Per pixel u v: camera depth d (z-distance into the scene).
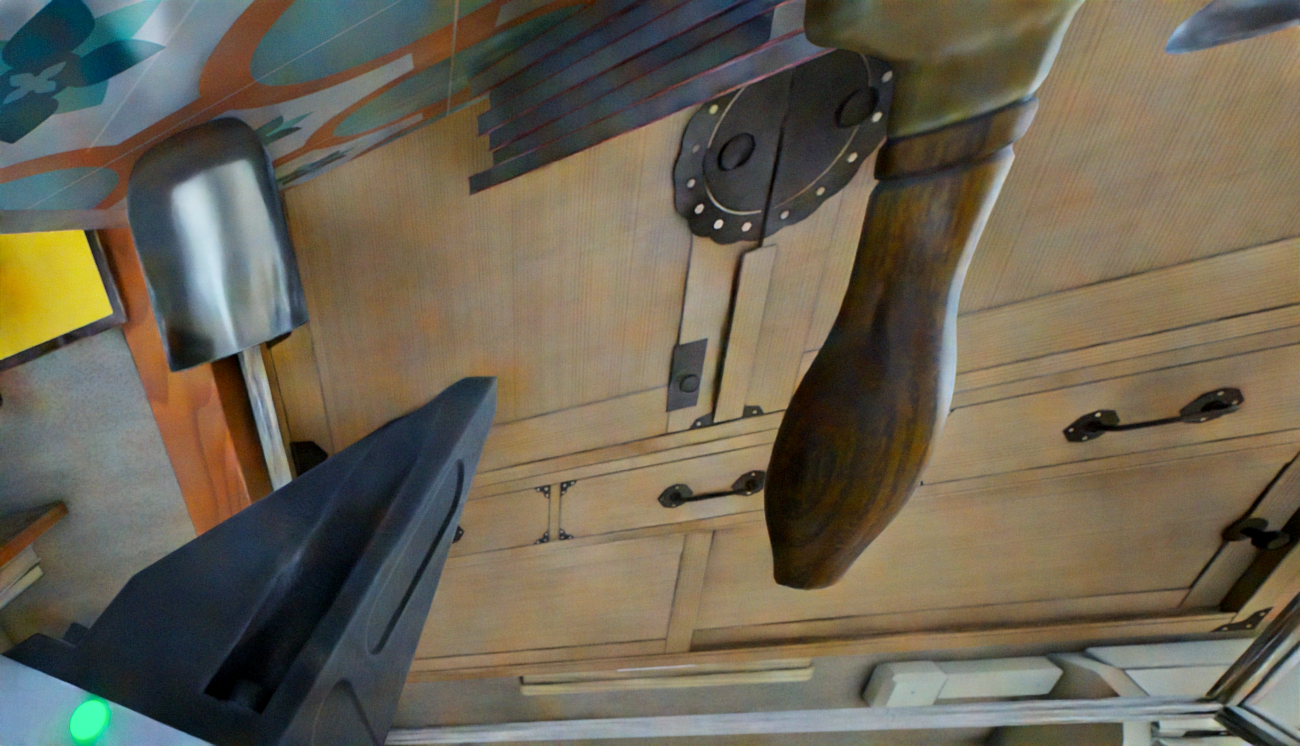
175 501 0.868
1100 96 0.449
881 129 0.486
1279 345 0.500
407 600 0.069
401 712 1.690
